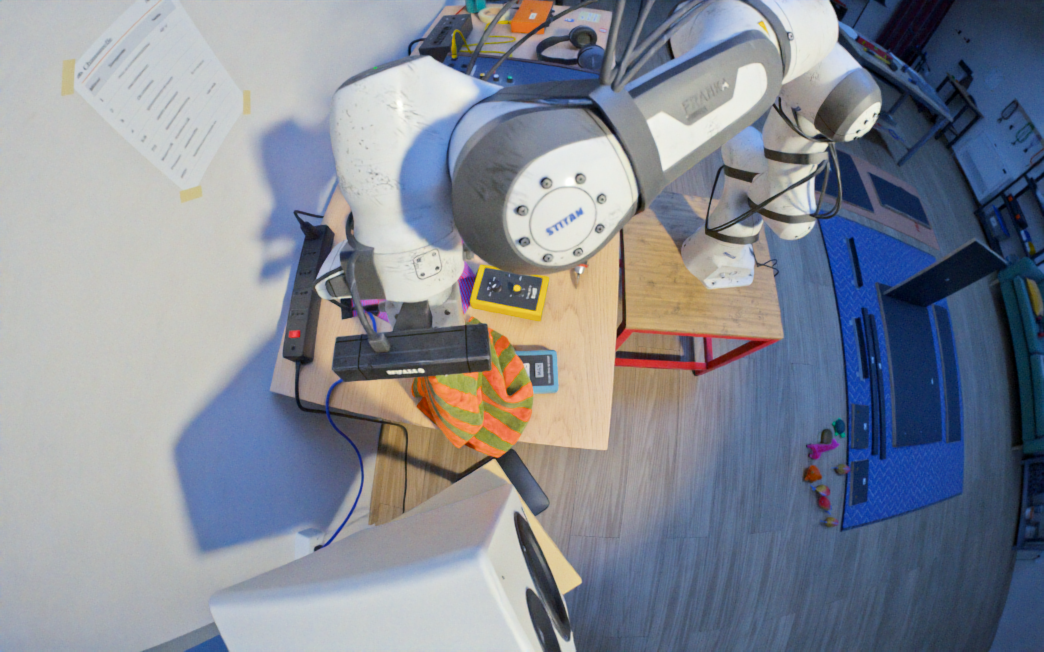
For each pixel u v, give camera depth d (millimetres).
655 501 1214
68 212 162
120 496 242
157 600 246
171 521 332
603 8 2317
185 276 390
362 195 214
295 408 727
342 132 186
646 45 145
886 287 1463
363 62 739
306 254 643
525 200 158
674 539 1163
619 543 1167
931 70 1998
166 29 202
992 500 968
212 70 323
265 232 570
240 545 490
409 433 1297
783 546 1119
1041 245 972
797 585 1050
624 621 1061
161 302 347
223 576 420
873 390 1289
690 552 1143
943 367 1311
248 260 536
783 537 1132
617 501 1218
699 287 862
